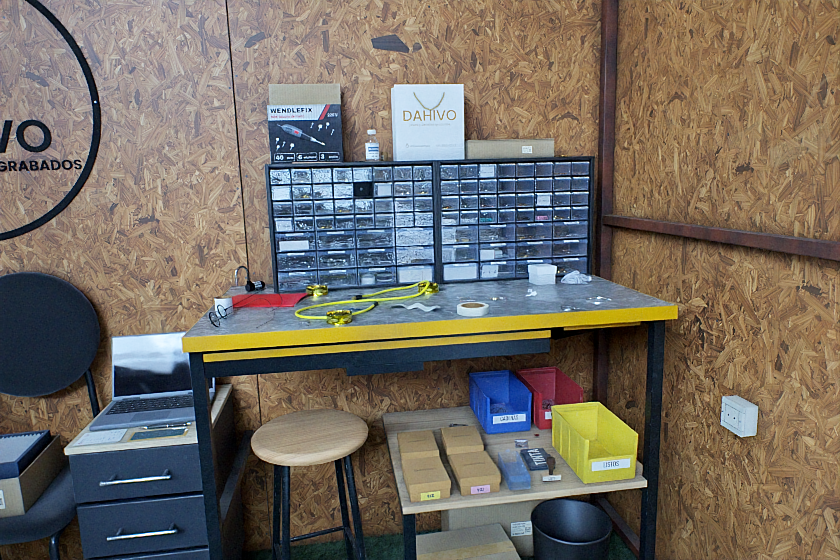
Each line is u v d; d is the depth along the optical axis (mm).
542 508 1797
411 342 1350
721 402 1463
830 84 1095
